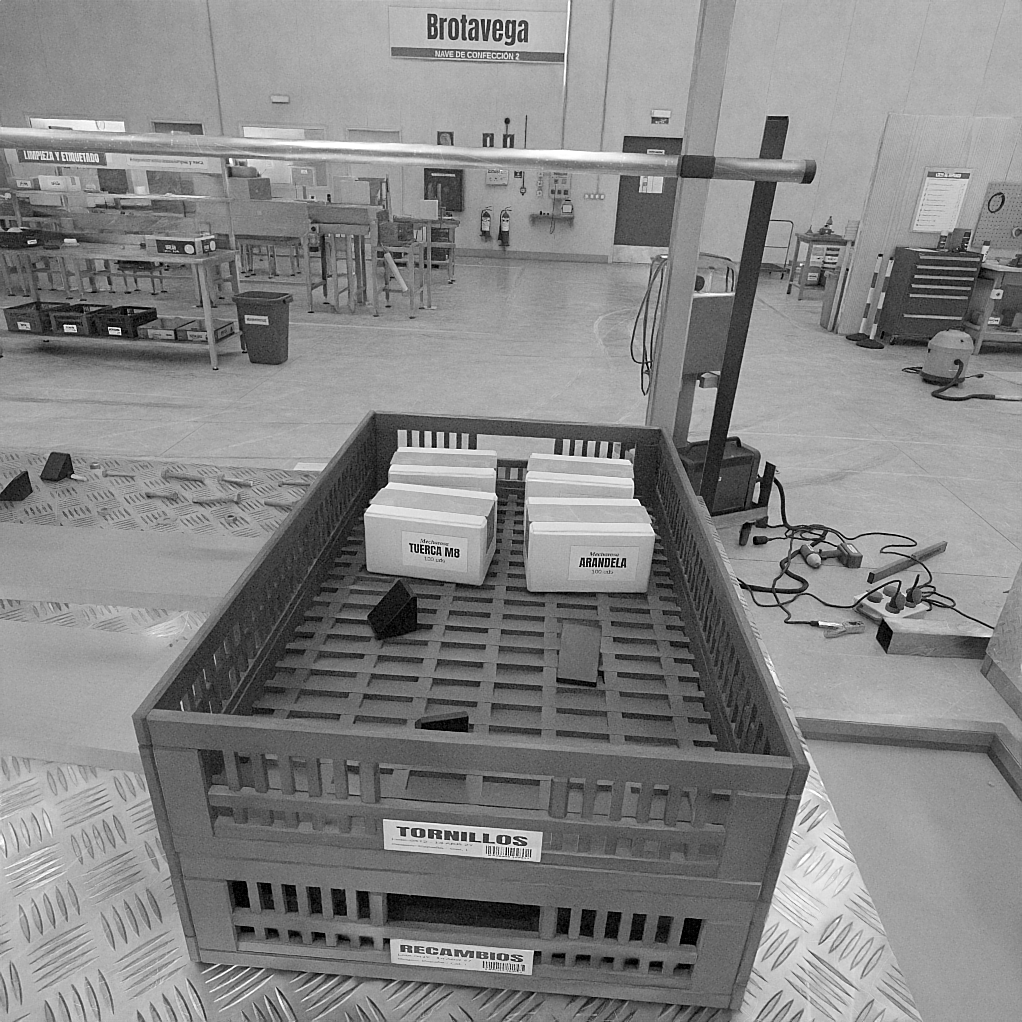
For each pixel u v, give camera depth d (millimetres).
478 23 11983
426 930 494
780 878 611
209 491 1267
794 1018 510
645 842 488
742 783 418
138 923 554
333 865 472
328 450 4298
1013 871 1921
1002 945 1732
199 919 503
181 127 13066
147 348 6351
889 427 5123
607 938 493
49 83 12862
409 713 593
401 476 864
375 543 771
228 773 445
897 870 1910
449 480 865
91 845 614
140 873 592
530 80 12305
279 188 13331
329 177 13189
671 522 837
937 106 12040
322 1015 499
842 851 638
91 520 1151
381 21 12096
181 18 12288
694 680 652
